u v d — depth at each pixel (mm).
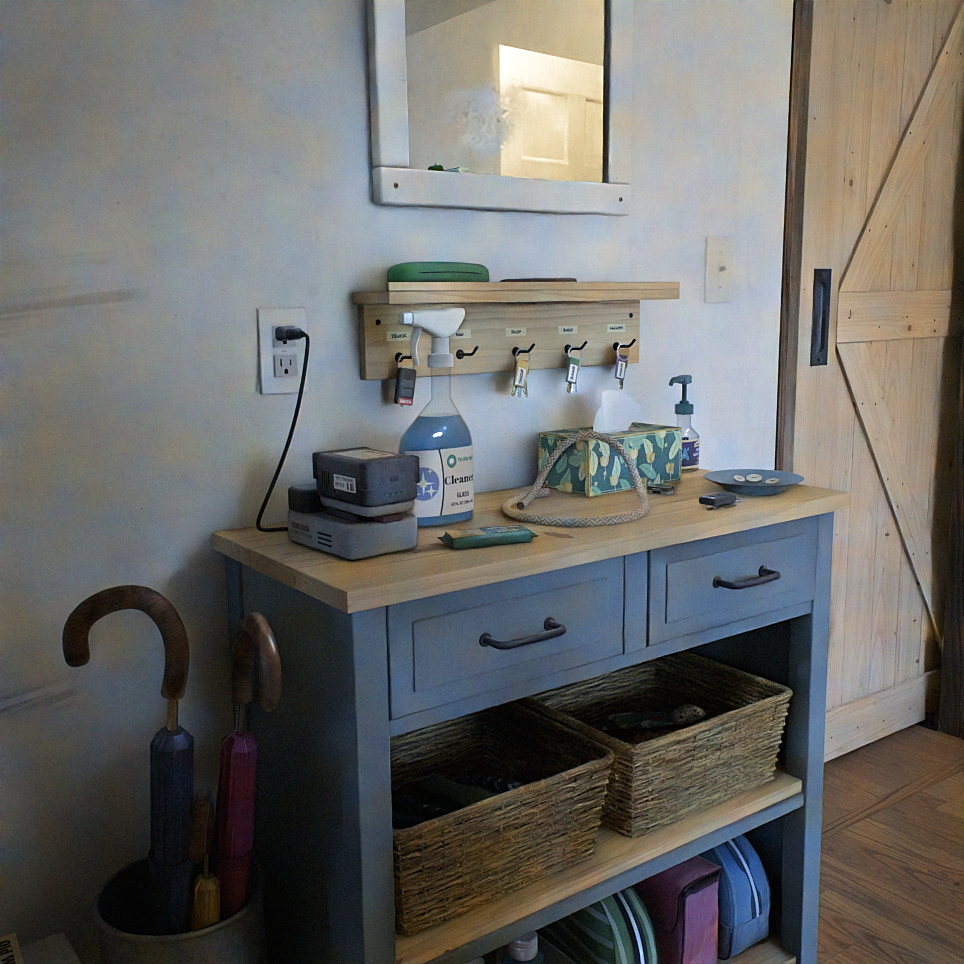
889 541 2632
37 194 1177
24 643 1233
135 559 1297
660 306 1780
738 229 1869
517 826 1297
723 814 1518
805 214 2251
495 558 1184
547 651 1250
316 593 1114
